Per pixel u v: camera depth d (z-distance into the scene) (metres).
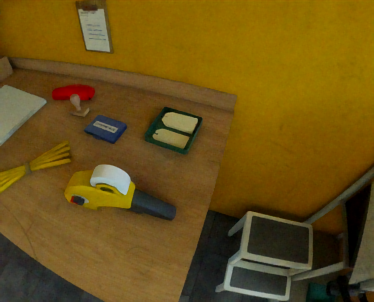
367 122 0.509
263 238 0.855
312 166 0.731
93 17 0.546
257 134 0.714
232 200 1.119
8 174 0.447
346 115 0.526
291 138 0.672
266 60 0.508
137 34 0.568
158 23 0.523
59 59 0.735
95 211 0.425
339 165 0.675
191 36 0.527
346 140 0.587
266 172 0.850
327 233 1.086
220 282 1.078
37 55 0.752
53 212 0.412
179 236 0.404
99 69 0.692
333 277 0.891
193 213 0.438
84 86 0.675
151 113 0.631
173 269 0.361
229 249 1.209
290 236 0.858
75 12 0.554
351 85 0.456
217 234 1.271
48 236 0.376
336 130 0.577
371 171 0.601
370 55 0.377
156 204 0.395
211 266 1.139
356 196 0.674
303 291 0.858
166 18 0.506
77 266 0.346
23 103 0.626
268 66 0.518
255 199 1.038
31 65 0.784
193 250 0.387
